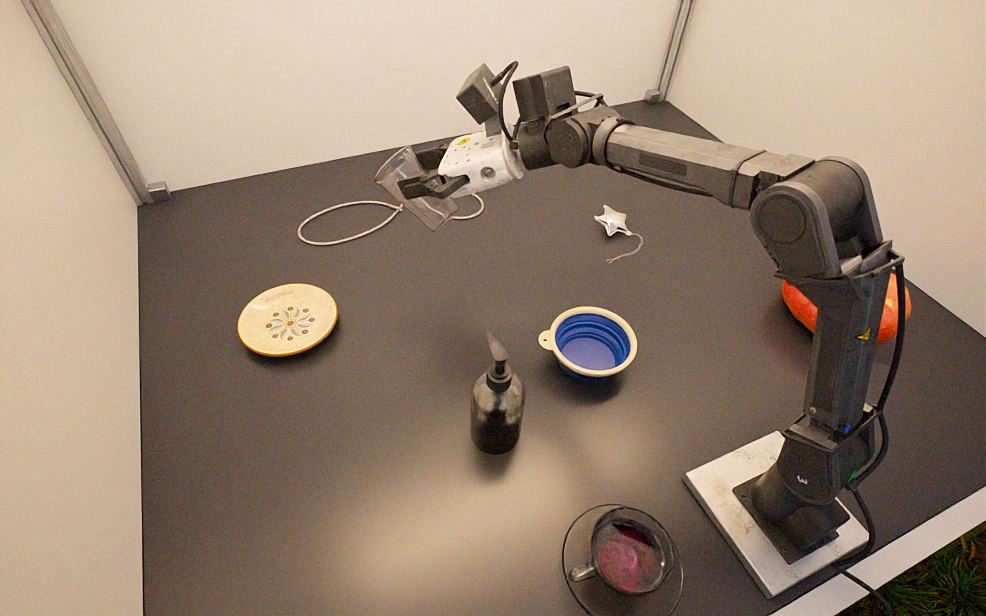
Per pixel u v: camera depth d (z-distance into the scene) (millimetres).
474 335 853
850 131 1001
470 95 659
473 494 678
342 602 590
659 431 749
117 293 790
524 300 909
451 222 1042
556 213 1074
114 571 543
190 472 682
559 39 1195
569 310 827
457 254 980
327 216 1039
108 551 544
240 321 822
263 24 938
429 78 1133
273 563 614
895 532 666
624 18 1227
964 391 817
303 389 772
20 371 489
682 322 889
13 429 454
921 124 890
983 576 1321
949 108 847
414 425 740
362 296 900
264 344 809
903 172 936
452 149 759
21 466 449
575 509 670
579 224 1053
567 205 1094
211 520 643
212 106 996
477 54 1140
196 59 933
